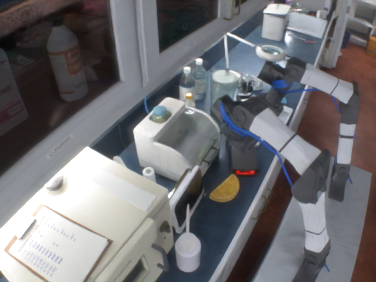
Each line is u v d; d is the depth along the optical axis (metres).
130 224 0.624
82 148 0.603
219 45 1.798
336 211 1.016
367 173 1.155
